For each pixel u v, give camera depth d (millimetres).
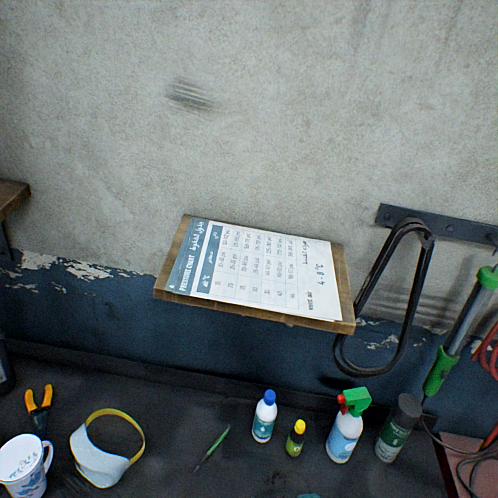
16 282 961
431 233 714
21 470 764
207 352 1039
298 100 673
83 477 893
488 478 1047
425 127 679
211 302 642
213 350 1033
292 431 973
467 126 672
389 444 994
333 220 793
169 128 719
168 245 862
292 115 688
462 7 582
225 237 765
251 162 741
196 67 658
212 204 797
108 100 701
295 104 677
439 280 851
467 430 1126
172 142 733
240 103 684
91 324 1019
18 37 658
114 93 693
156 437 988
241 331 986
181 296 640
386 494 971
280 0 596
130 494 882
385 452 1013
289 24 612
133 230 848
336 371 1037
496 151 691
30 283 959
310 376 1056
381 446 1018
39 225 862
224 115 698
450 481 1041
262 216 802
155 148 742
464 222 762
